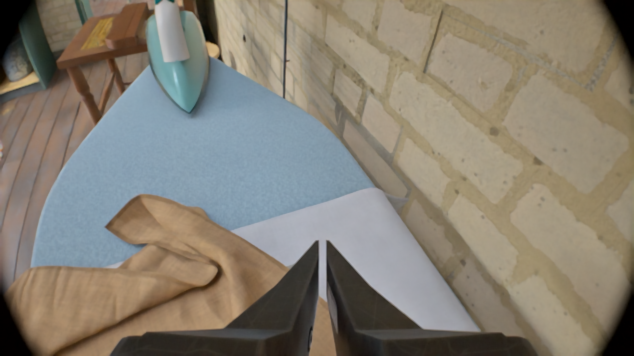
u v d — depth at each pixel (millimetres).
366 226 297
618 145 173
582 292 219
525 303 277
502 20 232
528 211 258
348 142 578
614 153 177
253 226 287
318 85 647
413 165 403
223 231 274
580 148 201
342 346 83
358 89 489
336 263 100
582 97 192
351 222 301
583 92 191
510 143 261
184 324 218
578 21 176
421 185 398
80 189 309
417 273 262
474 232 327
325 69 585
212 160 356
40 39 2029
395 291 251
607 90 173
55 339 185
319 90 649
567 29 186
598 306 205
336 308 88
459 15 274
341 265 99
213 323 221
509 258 288
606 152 183
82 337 193
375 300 78
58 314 204
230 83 490
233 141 384
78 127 1754
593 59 176
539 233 251
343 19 479
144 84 476
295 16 660
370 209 311
